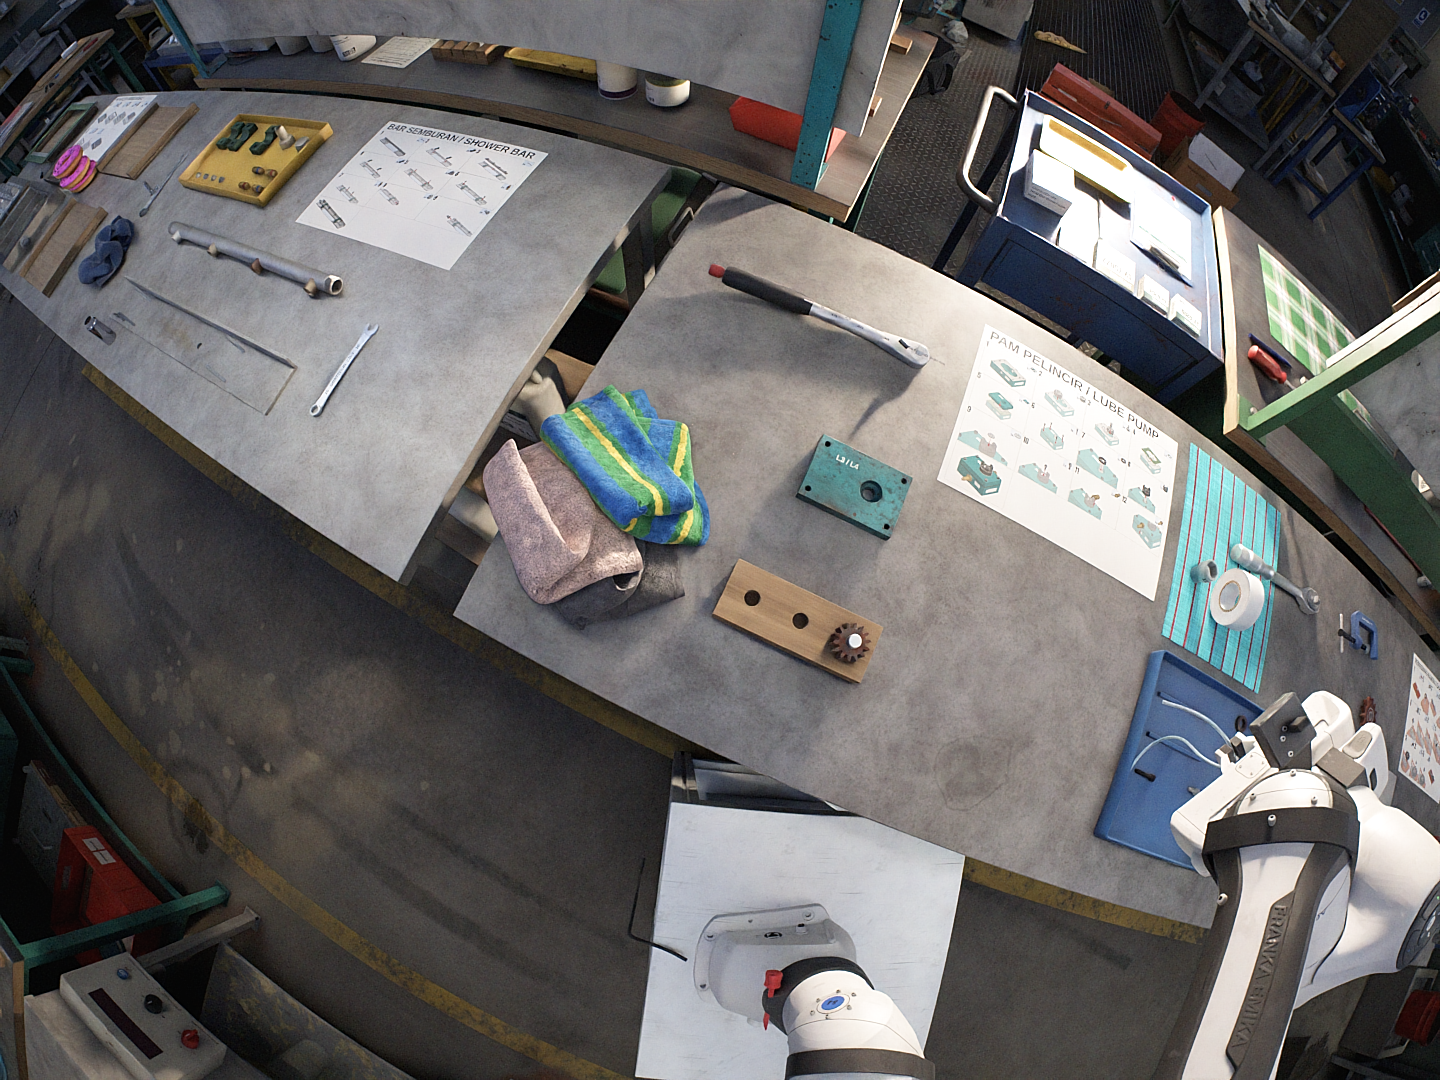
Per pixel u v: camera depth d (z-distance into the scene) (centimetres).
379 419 70.0
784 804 119.4
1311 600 64.4
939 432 71.1
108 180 86.5
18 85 172.8
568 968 127.2
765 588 63.0
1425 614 66.7
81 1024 47.6
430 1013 121.2
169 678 140.7
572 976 126.6
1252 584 58.7
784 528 67.6
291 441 69.1
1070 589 66.5
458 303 74.3
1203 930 125.9
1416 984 80.7
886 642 64.6
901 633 64.9
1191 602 66.1
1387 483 57.0
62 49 176.6
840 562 66.8
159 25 260.6
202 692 140.4
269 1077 93.7
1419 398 43.9
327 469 68.2
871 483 68.2
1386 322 42.1
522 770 140.1
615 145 165.4
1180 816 38.8
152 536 151.6
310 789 135.8
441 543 76.1
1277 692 63.0
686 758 127.6
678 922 70.9
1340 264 209.9
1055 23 243.4
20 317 177.9
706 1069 64.7
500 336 73.0
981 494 69.2
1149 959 124.8
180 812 130.4
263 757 137.1
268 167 82.6
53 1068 36.2
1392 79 184.2
